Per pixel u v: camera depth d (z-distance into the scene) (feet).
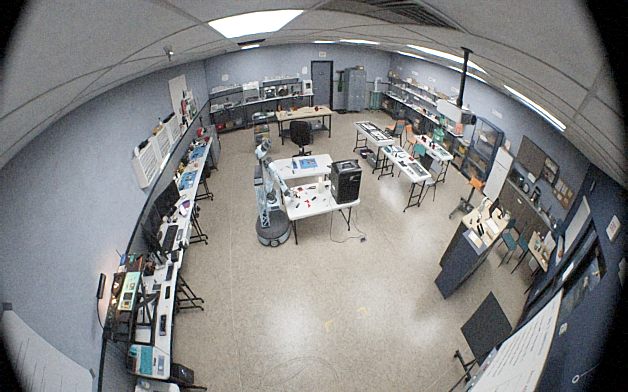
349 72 23.727
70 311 1.503
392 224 11.611
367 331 7.154
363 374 5.807
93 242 3.128
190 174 10.899
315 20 3.907
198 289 8.547
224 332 7.115
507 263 7.787
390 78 26.965
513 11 0.381
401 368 5.675
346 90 25.815
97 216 3.494
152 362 3.280
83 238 2.683
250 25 3.733
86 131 2.914
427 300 7.709
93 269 2.893
